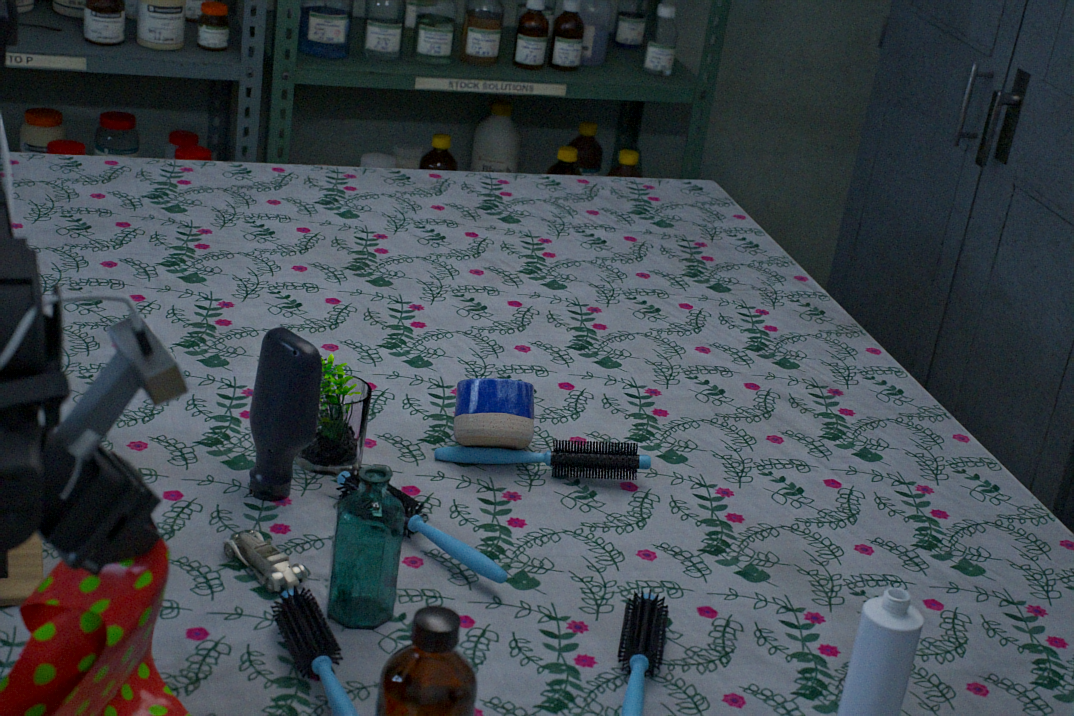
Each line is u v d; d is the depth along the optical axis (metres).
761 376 2.340
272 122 3.333
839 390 2.333
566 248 2.668
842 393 2.326
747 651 1.743
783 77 4.037
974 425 3.187
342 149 3.821
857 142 4.165
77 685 1.287
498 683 1.638
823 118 4.112
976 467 2.181
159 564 1.272
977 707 1.713
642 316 2.470
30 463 1.105
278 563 1.731
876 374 2.396
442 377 2.207
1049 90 2.972
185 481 1.893
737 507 2.005
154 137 3.697
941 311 3.283
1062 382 2.938
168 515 1.827
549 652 1.694
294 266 2.464
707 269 2.668
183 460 1.933
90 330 2.194
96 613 1.274
